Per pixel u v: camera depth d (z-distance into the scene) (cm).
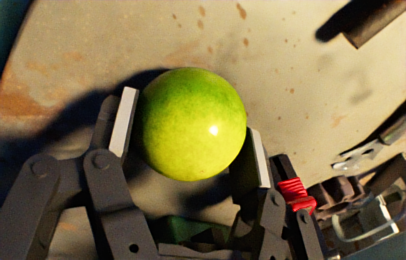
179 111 8.4
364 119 17.8
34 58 7.9
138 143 9.8
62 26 7.1
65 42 7.8
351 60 11.8
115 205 6.7
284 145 19.4
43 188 5.8
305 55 11.3
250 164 11.0
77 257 33.2
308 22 9.3
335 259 14.7
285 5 8.4
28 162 5.8
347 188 26.8
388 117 18.0
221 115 8.8
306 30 9.7
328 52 11.1
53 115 11.1
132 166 17.4
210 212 29.2
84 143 13.8
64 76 9.3
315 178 27.2
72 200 7.2
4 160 12.5
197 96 8.3
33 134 11.7
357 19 8.2
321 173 26.3
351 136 20.1
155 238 26.6
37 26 6.7
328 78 13.1
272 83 12.9
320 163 23.9
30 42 7.1
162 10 7.9
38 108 10.3
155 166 10.2
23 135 11.5
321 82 13.3
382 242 49.0
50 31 7.1
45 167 5.8
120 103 8.3
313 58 11.5
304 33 9.9
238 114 9.4
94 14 7.2
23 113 10.2
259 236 8.6
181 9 8.0
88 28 7.6
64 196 6.8
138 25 8.2
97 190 6.6
